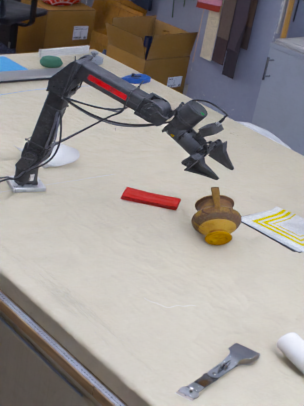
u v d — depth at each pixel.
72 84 2.586
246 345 2.174
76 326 2.157
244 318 2.280
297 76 4.830
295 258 2.598
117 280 2.368
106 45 6.149
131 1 6.488
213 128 2.476
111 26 5.512
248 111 5.199
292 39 4.945
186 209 2.796
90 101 3.547
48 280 2.326
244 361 2.109
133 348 2.106
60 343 2.176
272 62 4.949
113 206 2.751
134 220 2.686
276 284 2.453
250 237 2.681
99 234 2.581
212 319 2.258
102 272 2.395
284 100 4.931
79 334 2.129
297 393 2.030
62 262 2.416
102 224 2.638
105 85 2.553
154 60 5.451
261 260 2.563
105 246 2.523
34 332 2.211
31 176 2.756
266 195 2.963
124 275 2.395
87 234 2.572
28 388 2.364
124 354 2.081
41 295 2.259
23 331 2.252
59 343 2.180
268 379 2.063
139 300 2.294
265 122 5.068
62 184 2.845
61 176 2.897
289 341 2.109
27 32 6.401
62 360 2.132
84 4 6.396
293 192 3.012
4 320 2.416
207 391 1.996
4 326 2.409
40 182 2.801
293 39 4.947
